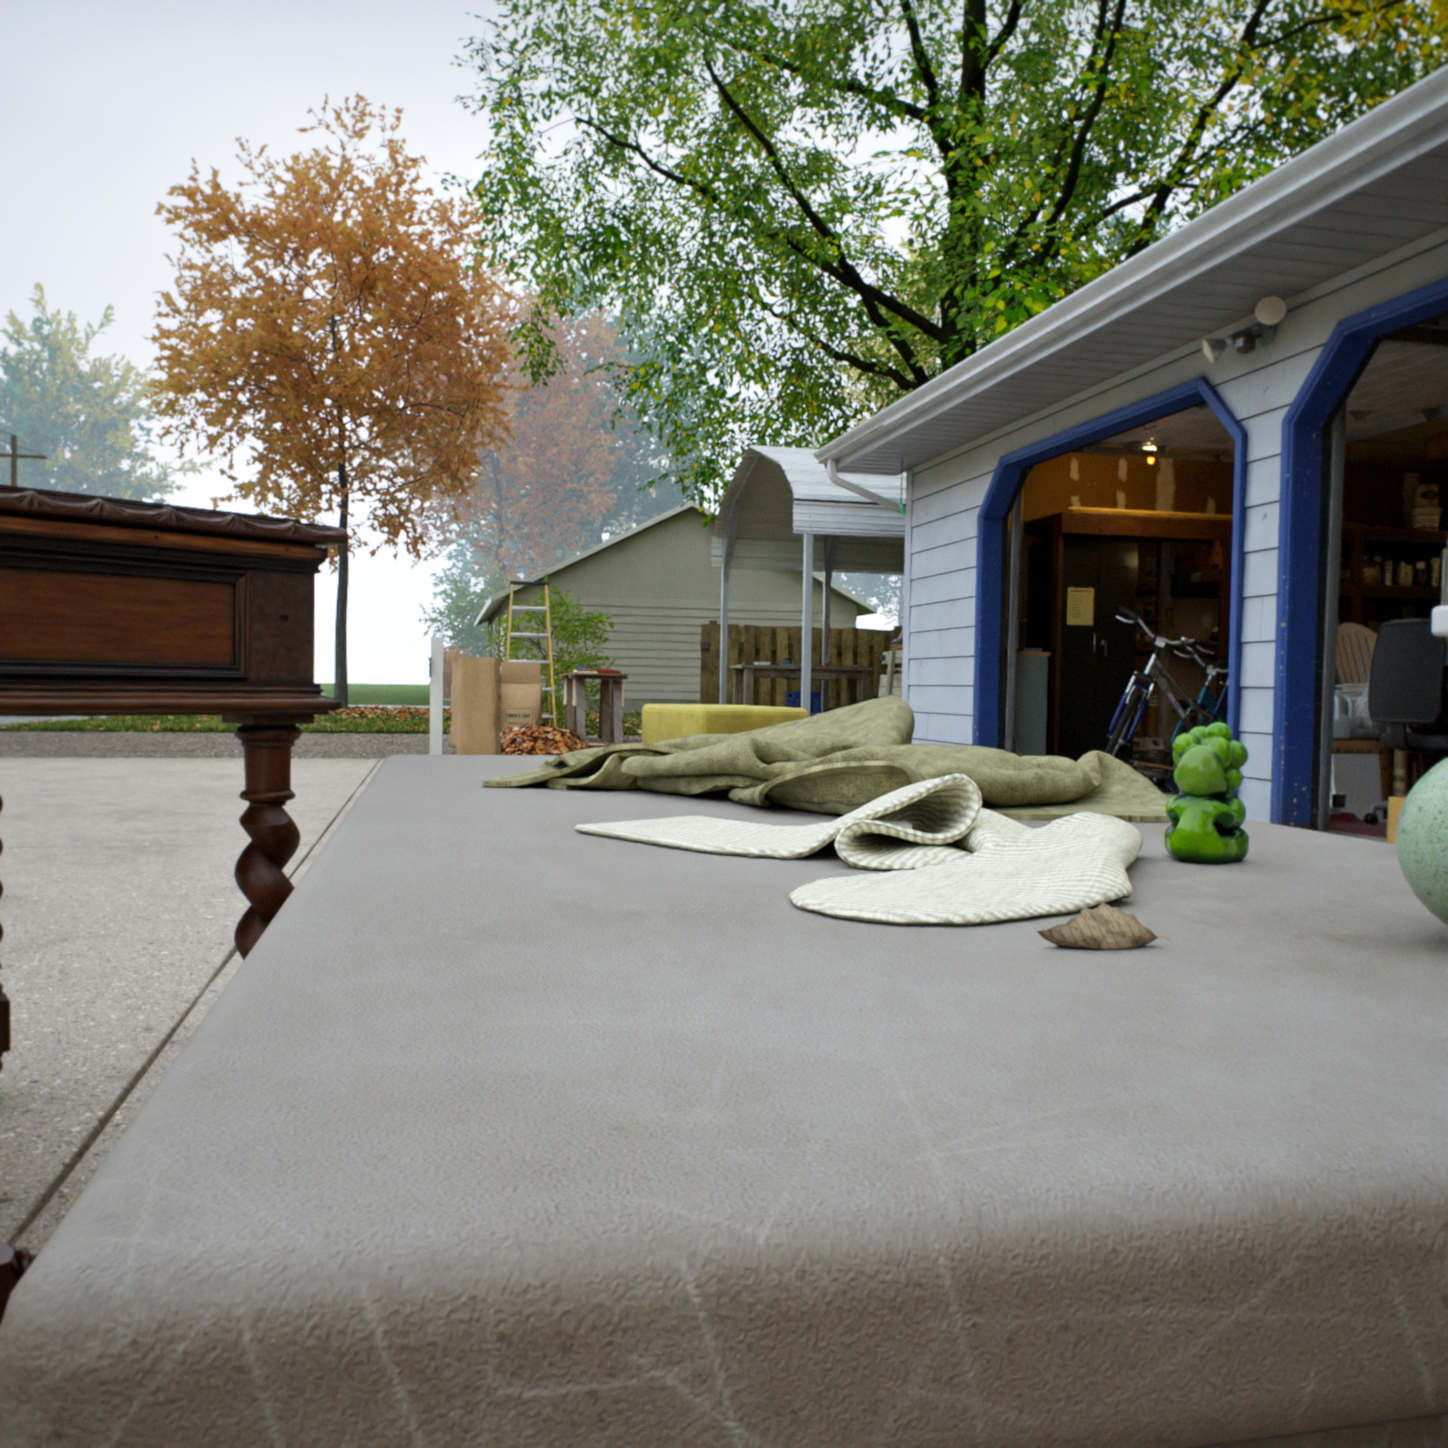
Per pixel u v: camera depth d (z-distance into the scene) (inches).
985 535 331.73
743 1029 10.30
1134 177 507.82
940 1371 6.74
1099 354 251.30
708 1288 6.49
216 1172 7.14
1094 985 12.04
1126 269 214.32
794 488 420.31
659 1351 6.39
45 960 106.32
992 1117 8.26
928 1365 6.73
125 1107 70.27
